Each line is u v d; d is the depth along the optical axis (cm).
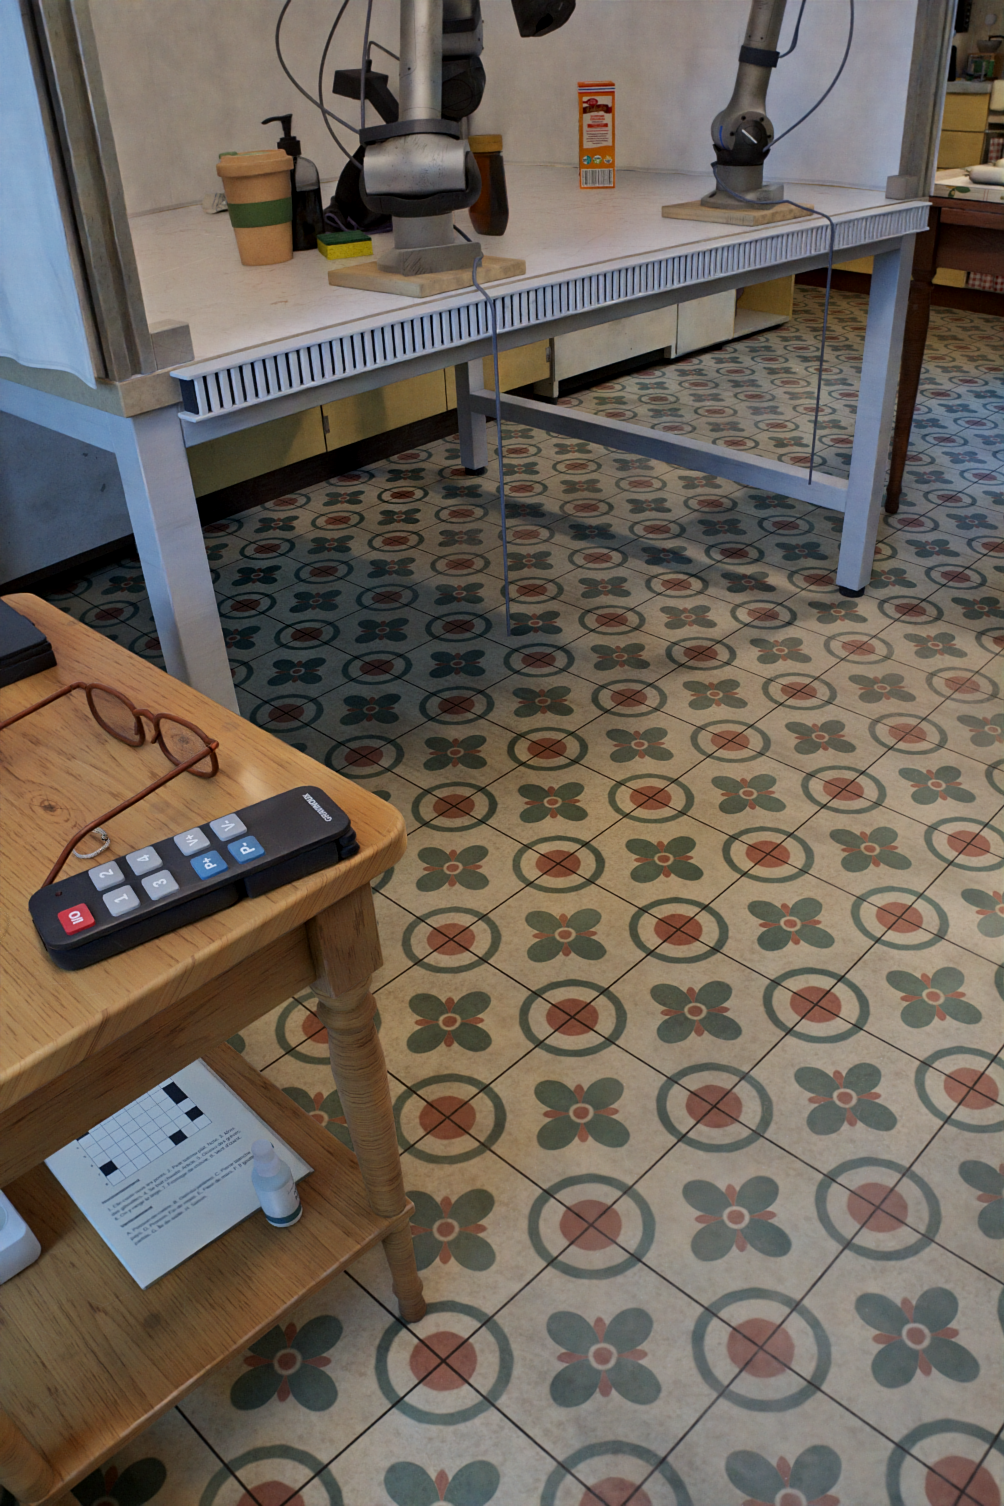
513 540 241.3
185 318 111.3
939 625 202.0
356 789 65.5
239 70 194.3
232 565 238.7
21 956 54.9
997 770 164.2
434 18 108.3
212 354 97.0
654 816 159.5
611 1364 94.2
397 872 152.3
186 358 95.0
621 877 149.1
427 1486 85.9
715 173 146.9
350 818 63.2
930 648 195.2
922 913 139.9
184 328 93.6
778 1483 84.5
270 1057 126.1
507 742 176.9
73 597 230.7
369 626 211.6
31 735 72.3
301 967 66.3
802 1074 120.1
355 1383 93.7
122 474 101.0
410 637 207.1
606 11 192.9
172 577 104.9
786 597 213.5
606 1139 114.7
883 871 147.0
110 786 67.0
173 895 55.2
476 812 162.4
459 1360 95.3
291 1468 87.5
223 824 59.4
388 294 114.2
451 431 302.0
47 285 91.6
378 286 114.7
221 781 66.8
